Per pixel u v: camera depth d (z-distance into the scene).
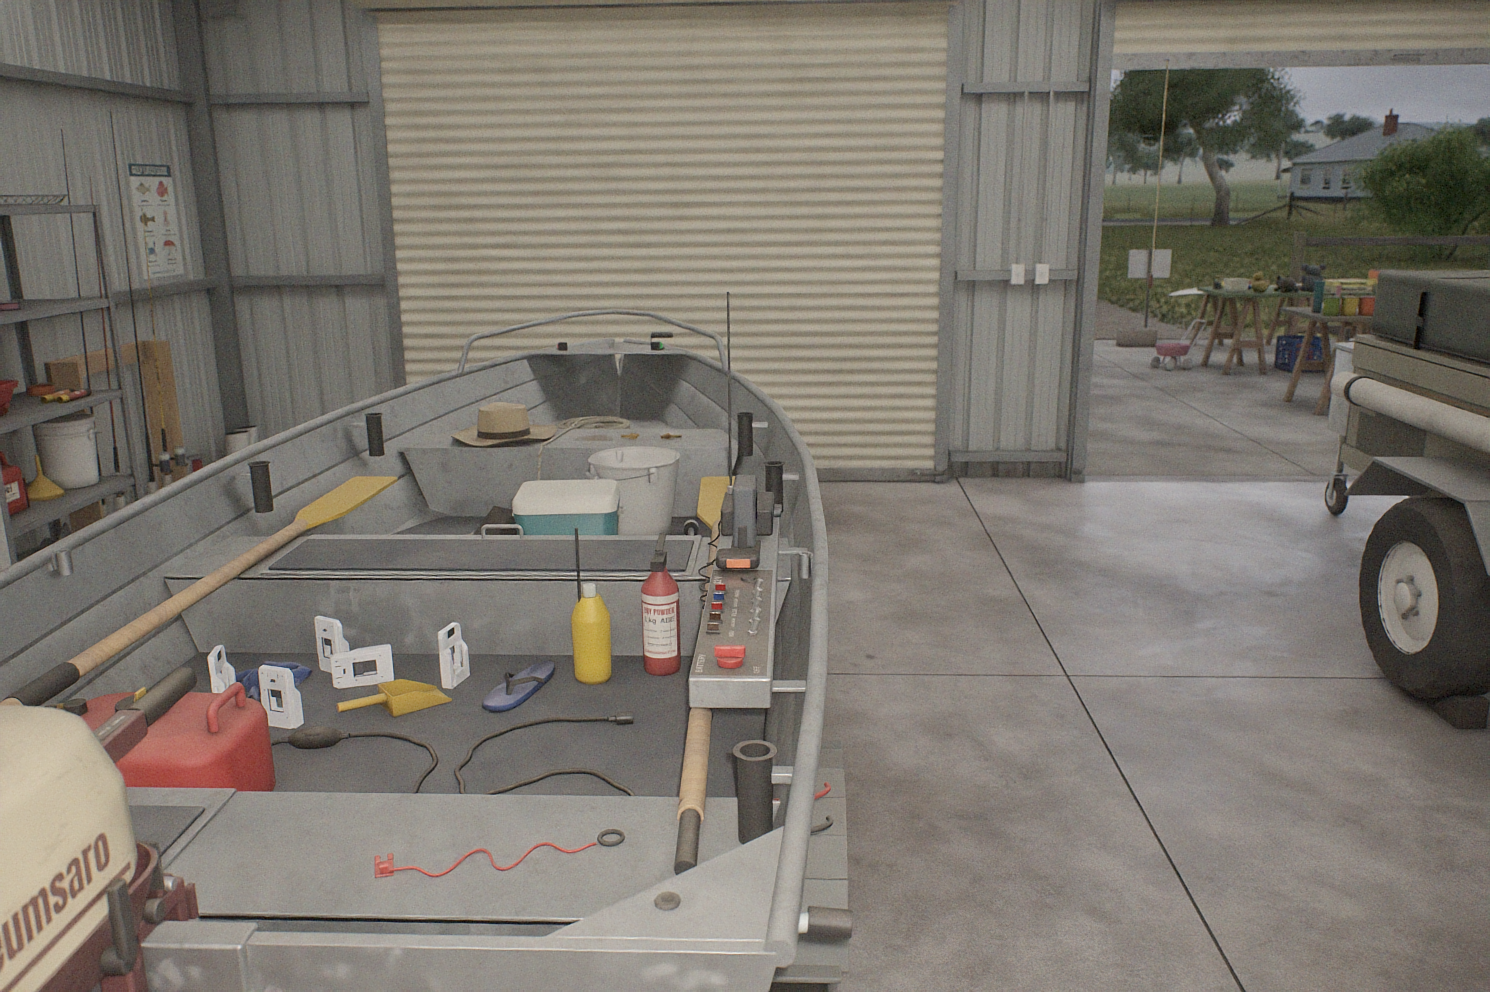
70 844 0.989
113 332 5.062
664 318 4.635
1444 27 6.280
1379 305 4.768
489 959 1.161
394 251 6.800
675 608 2.600
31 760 0.982
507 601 2.724
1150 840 3.154
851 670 4.287
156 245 6.337
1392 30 6.288
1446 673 3.757
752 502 2.259
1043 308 6.843
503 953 1.158
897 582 5.237
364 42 6.513
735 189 6.646
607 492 3.167
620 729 2.366
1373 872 2.996
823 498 6.669
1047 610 4.871
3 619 2.239
